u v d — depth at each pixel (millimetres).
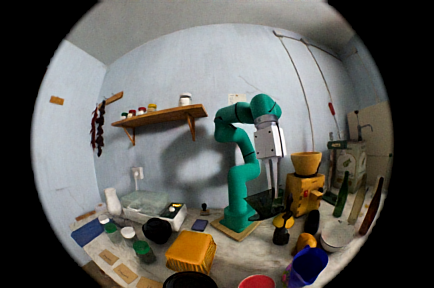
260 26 635
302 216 359
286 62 607
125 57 809
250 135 628
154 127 701
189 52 697
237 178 416
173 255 193
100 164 785
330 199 354
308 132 580
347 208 204
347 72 476
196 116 635
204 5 445
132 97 742
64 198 277
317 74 566
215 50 673
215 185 641
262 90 627
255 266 181
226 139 508
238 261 218
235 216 396
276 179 270
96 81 745
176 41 721
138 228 360
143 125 713
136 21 434
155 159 693
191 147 666
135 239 279
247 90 638
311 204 351
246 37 649
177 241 256
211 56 674
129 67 780
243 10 485
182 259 183
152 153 697
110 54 683
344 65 473
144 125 712
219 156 645
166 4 362
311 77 577
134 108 732
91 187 702
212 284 103
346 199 257
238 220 388
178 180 670
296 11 289
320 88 565
